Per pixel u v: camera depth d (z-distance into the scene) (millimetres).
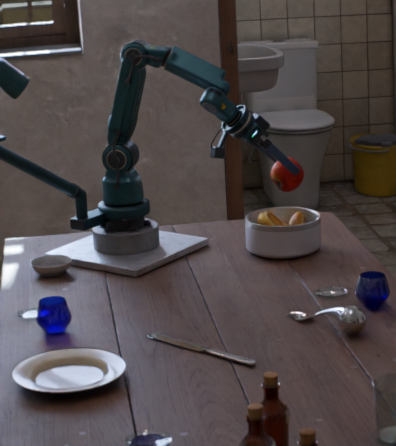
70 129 3876
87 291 2356
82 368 1951
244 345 2032
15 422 1764
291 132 5507
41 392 1872
